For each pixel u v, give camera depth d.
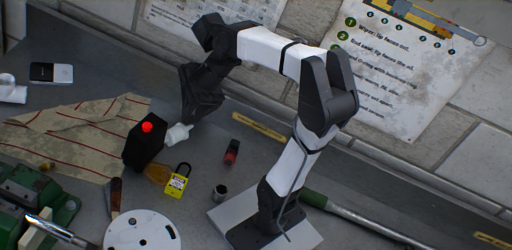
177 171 1.203
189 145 1.279
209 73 1.111
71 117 1.225
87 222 1.073
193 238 1.119
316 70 0.858
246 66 1.242
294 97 1.265
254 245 1.124
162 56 1.316
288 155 1.002
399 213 1.331
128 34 1.305
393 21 1.048
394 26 1.054
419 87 1.128
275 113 1.318
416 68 1.100
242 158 1.300
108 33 1.324
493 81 1.069
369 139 1.275
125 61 1.299
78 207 1.072
